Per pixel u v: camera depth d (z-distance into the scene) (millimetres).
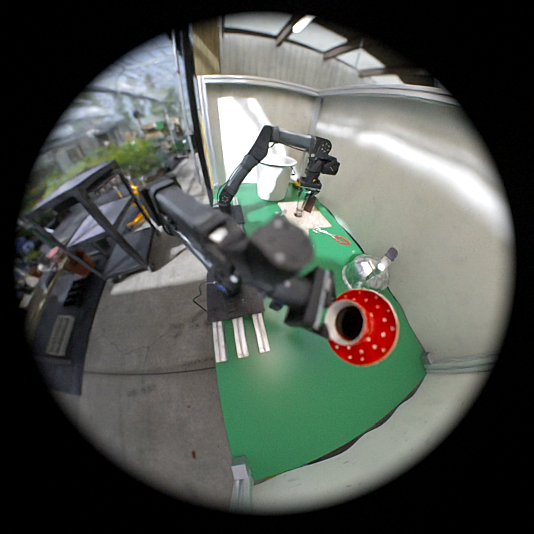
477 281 183
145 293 1112
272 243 118
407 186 361
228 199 572
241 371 320
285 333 393
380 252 542
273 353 356
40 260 571
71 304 823
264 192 821
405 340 372
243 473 144
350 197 647
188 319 1030
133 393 612
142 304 1044
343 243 657
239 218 665
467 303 208
